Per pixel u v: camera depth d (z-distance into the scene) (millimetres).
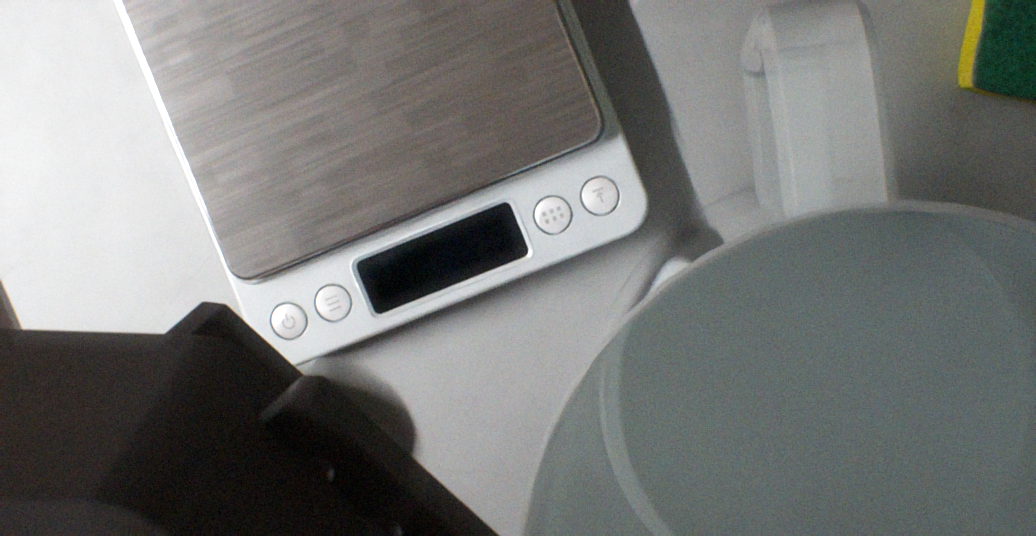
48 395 87
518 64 350
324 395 94
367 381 382
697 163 367
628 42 366
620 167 356
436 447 382
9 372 90
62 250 386
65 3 379
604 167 357
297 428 92
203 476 82
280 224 360
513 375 378
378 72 354
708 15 363
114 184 383
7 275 389
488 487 382
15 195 386
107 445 81
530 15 348
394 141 355
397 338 380
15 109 384
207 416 87
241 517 83
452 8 350
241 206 361
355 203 358
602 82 355
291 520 86
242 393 92
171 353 93
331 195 358
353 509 93
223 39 356
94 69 380
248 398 92
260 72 356
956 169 361
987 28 334
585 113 350
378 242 364
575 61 349
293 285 368
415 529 94
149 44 358
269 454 90
